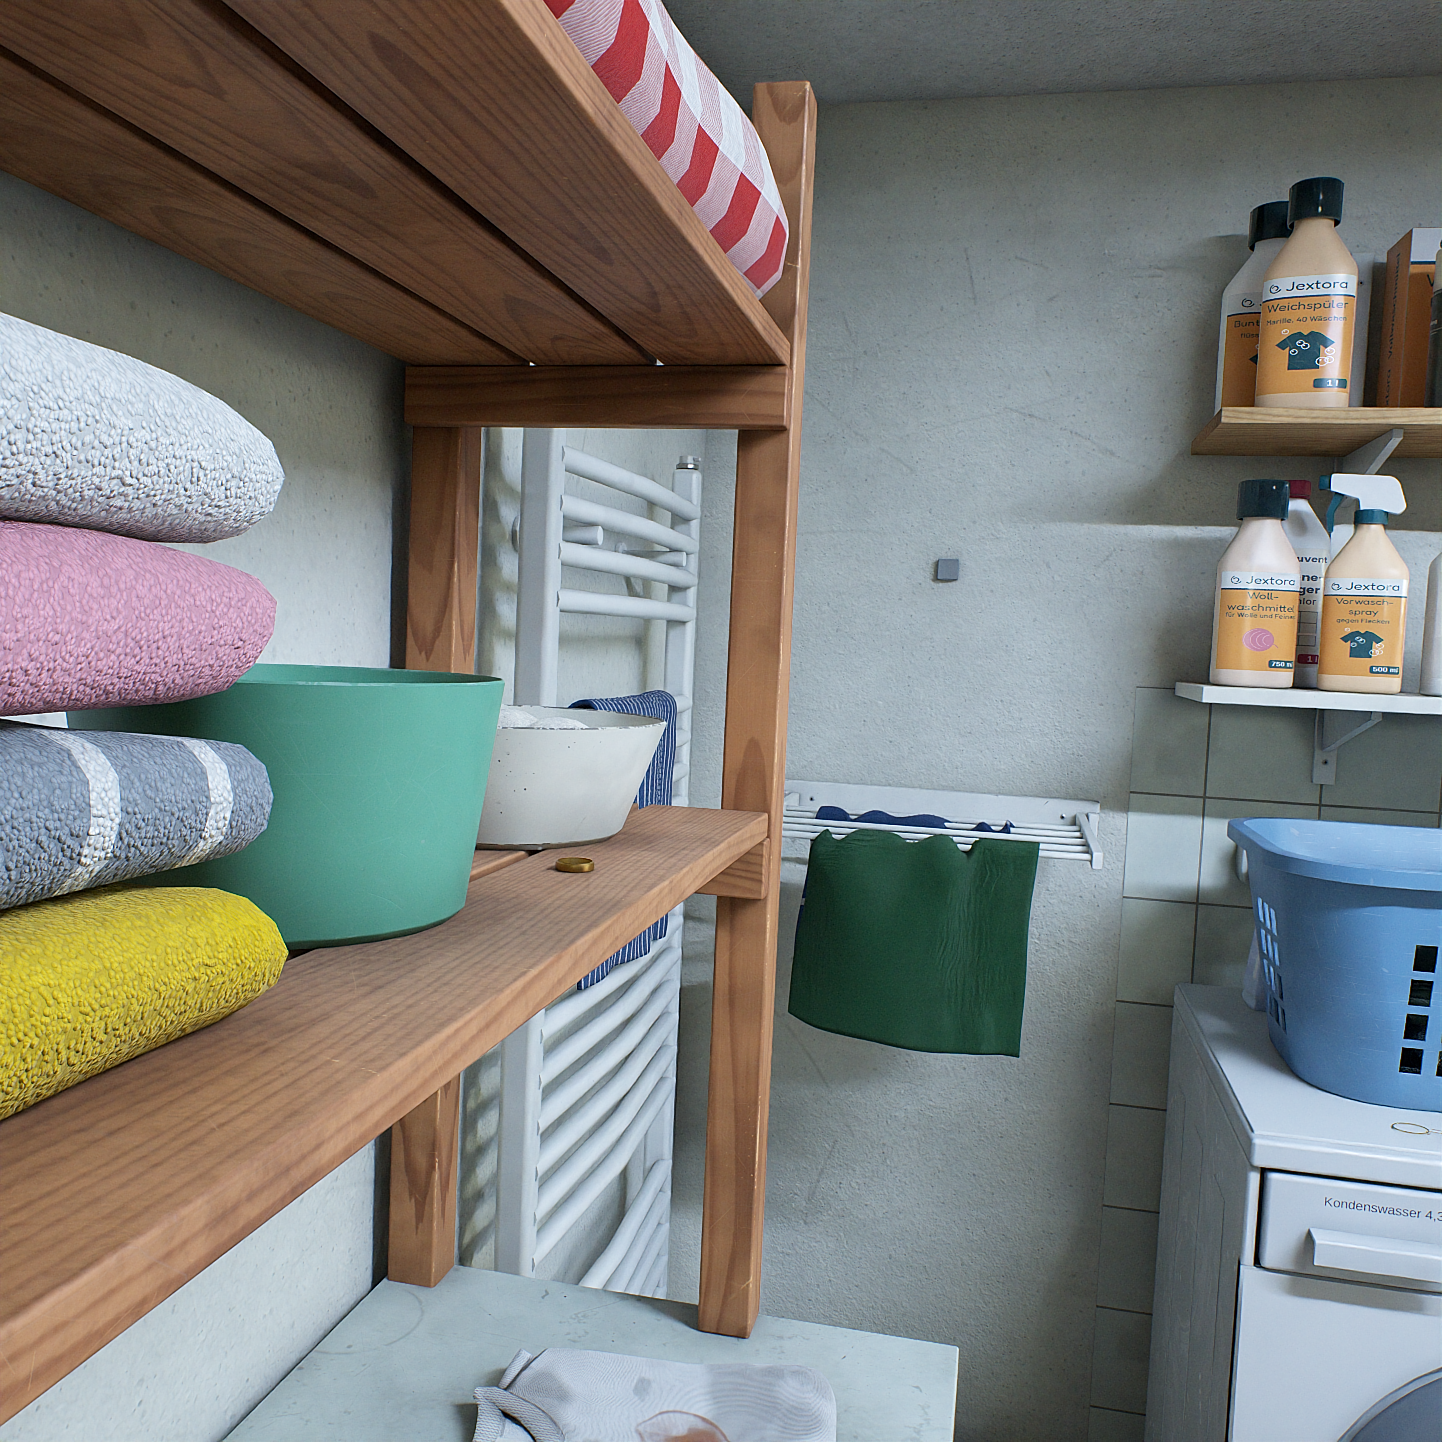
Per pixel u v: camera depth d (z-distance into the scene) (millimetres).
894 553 1865
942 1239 1899
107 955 316
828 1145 1930
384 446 953
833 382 1872
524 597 1110
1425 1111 1283
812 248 1869
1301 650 1658
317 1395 847
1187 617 1780
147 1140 299
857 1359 919
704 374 890
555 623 1119
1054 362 1802
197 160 533
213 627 360
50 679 298
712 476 1918
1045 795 1835
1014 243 1806
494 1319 950
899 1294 1918
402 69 437
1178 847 1797
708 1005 1961
